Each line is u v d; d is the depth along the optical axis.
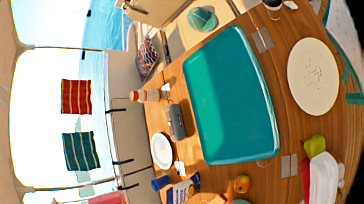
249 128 0.339
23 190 0.343
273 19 0.243
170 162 0.618
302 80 0.200
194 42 0.824
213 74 0.441
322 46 0.121
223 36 0.393
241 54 0.352
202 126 0.483
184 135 0.531
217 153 0.428
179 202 0.408
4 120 0.361
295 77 0.217
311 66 0.170
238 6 0.553
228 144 0.396
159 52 1.142
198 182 0.484
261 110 0.310
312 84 0.173
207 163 0.443
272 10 0.200
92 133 1.016
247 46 0.329
